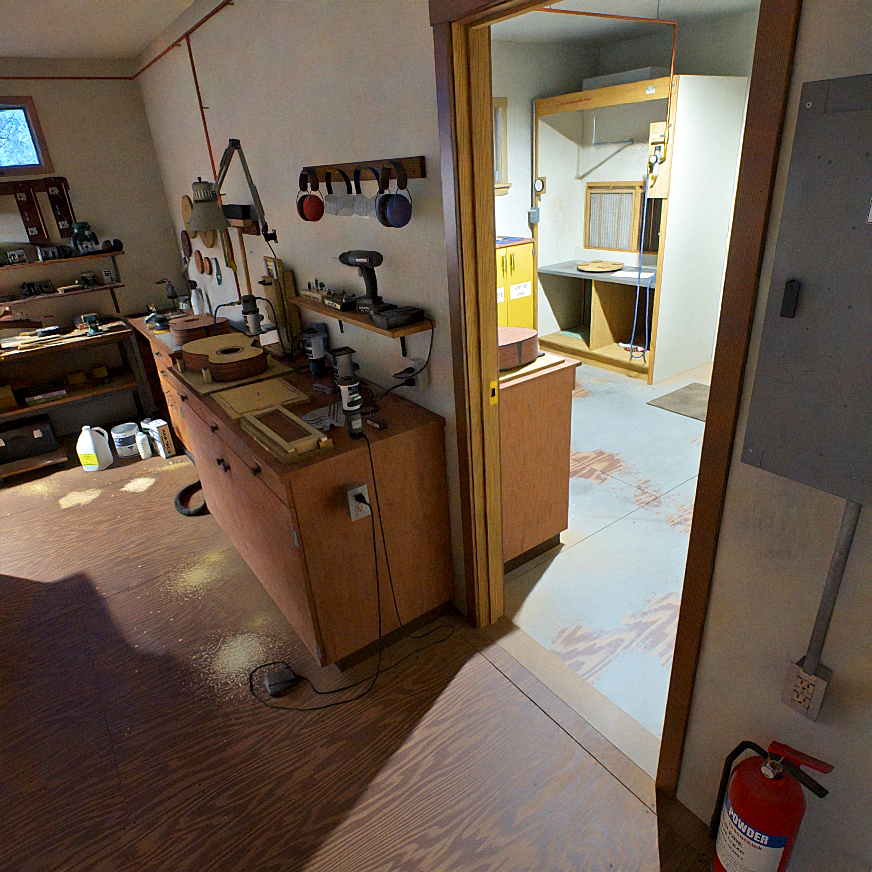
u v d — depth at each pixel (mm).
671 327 4499
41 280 4119
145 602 2630
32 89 3778
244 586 2685
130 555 2973
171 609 2575
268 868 1581
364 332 2405
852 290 857
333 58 1992
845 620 1120
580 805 1677
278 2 2183
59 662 2329
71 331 4129
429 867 1557
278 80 2368
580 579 2567
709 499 1272
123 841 1672
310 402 2299
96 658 2336
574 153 5081
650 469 3395
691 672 1464
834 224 851
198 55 3008
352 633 2148
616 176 4922
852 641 1121
